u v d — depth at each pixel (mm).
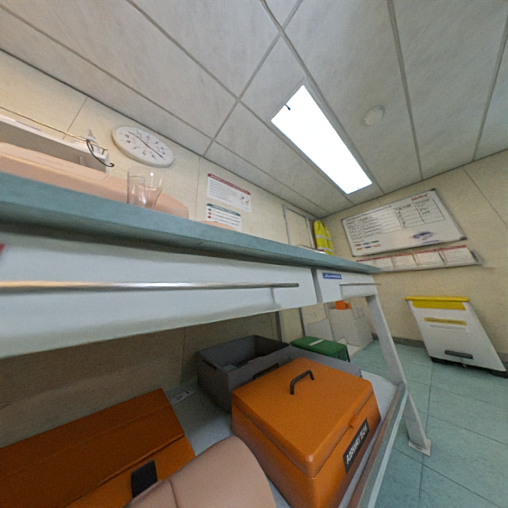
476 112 953
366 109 916
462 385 841
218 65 716
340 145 1140
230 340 878
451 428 594
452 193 1393
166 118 928
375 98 863
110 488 298
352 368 641
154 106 866
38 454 367
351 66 735
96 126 790
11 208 108
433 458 494
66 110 730
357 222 1928
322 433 314
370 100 872
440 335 1086
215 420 463
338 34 640
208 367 571
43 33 616
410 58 715
